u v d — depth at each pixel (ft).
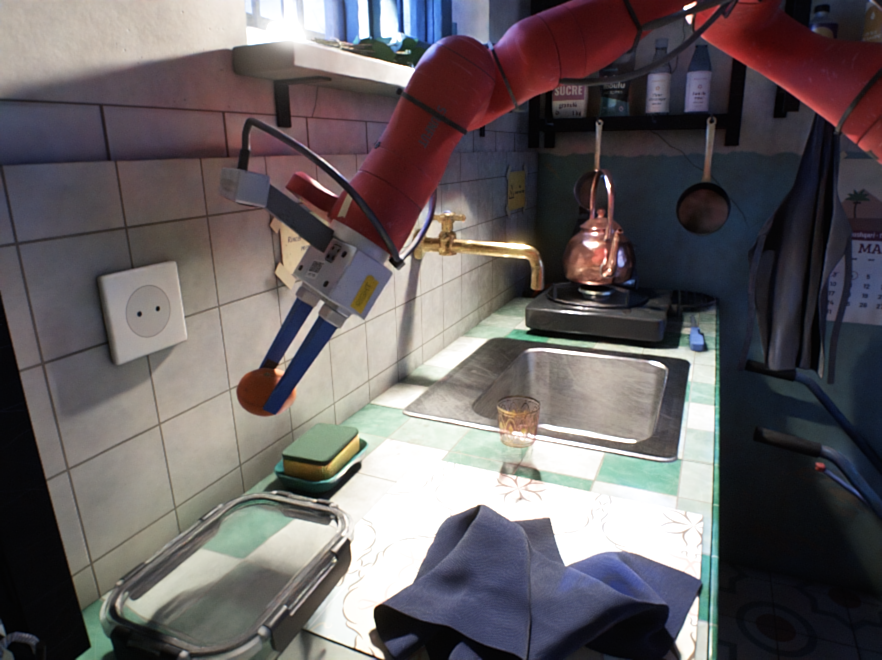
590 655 1.549
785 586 5.618
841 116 1.716
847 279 3.958
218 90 2.056
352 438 2.510
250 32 2.507
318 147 2.616
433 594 1.707
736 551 5.930
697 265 5.356
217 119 2.068
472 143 4.240
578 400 3.989
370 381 3.185
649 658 1.520
